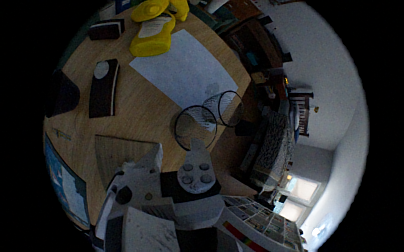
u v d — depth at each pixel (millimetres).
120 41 95
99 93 88
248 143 1731
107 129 134
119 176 86
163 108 204
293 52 761
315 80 789
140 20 67
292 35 490
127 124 162
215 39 243
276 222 844
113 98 126
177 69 203
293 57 844
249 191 2305
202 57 232
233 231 706
